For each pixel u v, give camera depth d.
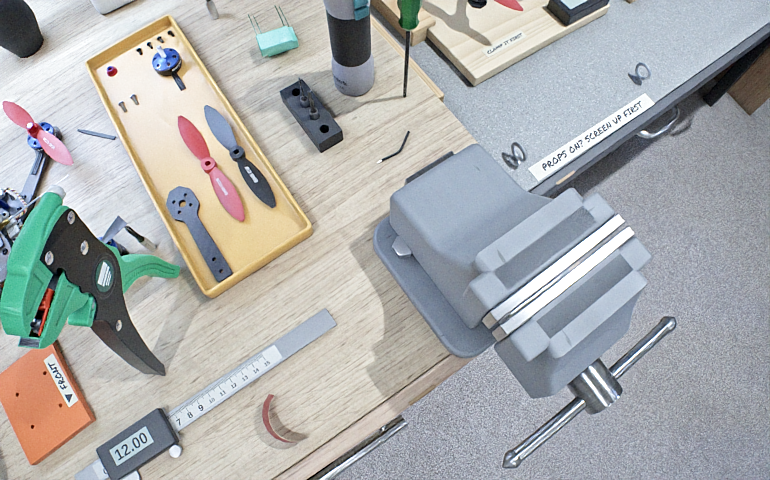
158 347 0.371
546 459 1.181
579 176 1.448
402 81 0.460
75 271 0.248
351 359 0.373
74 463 0.338
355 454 0.433
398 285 0.394
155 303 0.383
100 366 0.364
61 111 0.443
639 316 1.309
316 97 0.431
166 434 0.338
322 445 0.354
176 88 0.448
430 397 1.227
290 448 0.350
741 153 1.502
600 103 0.628
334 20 0.364
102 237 0.374
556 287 0.267
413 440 1.191
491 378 1.246
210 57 0.466
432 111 0.449
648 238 1.388
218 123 0.430
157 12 0.487
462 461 1.176
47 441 0.335
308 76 0.459
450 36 0.632
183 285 0.389
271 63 0.464
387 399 0.367
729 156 1.495
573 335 0.258
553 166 0.592
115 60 0.459
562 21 0.644
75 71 0.460
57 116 0.441
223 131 0.427
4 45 0.432
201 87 0.449
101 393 0.357
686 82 0.648
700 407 1.227
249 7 0.489
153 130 0.432
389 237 0.392
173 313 0.381
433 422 1.207
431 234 0.330
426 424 1.205
